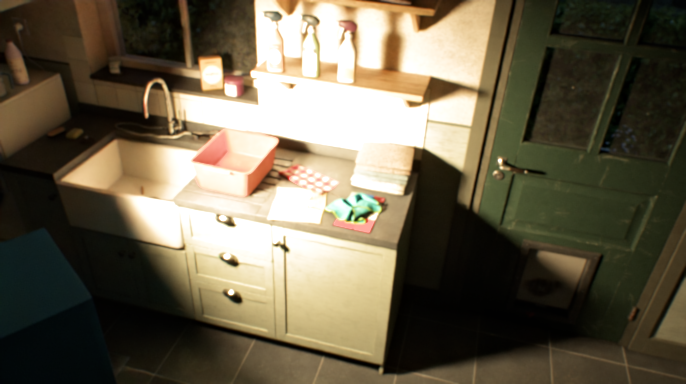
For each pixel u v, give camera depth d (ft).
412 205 9.291
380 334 8.917
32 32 10.019
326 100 9.179
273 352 9.842
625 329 10.120
